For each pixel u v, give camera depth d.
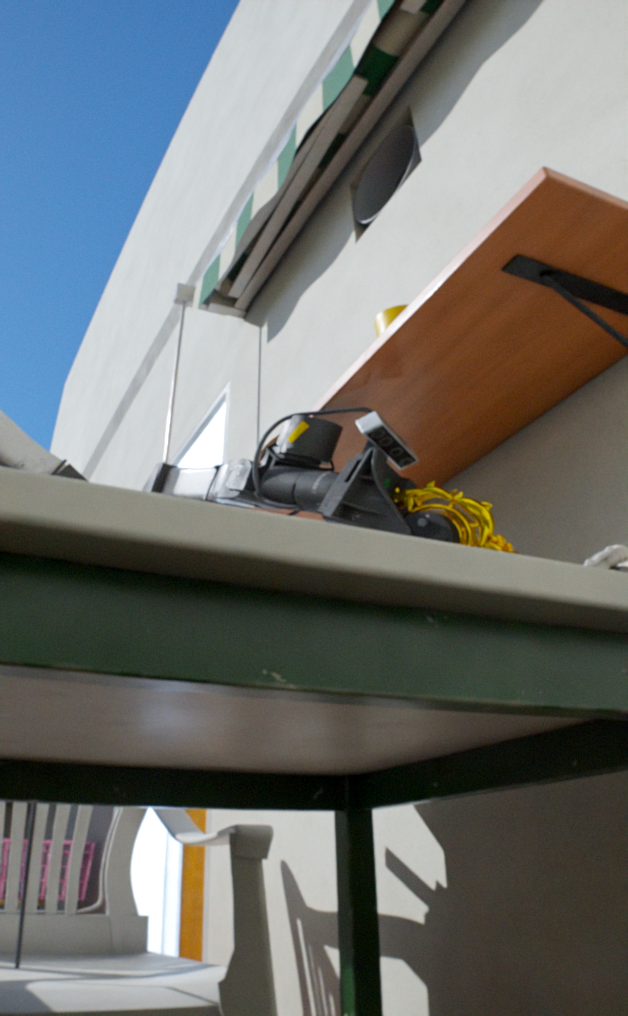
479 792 0.726
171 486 1.091
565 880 0.711
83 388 6.181
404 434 0.967
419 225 1.370
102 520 0.272
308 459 0.866
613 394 0.830
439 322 0.772
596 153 0.949
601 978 0.635
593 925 0.664
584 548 0.815
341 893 0.859
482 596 0.336
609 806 0.692
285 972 1.127
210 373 2.480
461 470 1.054
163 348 3.366
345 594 0.330
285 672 0.301
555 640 0.368
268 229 1.978
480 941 0.785
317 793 0.910
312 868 1.142
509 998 0.722
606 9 0.989
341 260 1.679
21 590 0.276
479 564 0.334
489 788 0.713
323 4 2.481
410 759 0.813
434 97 1.448
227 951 1.326
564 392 0.887
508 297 0.738
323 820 1.151
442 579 0.321
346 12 2.189
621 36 0.947
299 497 0.840
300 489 0.838
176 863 2.236
